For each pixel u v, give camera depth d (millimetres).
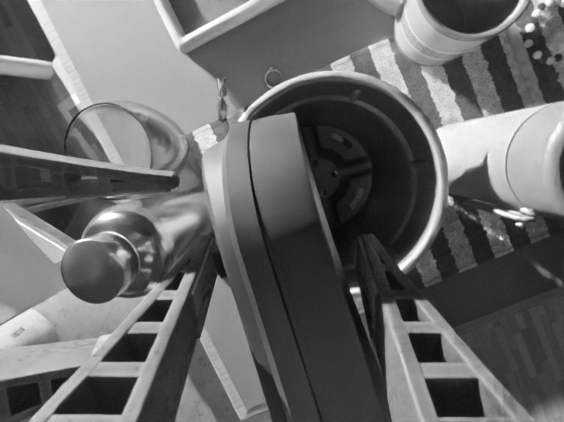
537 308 1183
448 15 399
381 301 97
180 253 298
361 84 265
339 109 337
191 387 683
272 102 274
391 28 411
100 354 82
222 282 459
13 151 110
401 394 79
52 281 502
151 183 117
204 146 433
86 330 676
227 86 421
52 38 428
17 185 109
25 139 1173
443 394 77
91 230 276
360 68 414
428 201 289
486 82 411
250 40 419
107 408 82
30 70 649
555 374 1211
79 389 75
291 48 418
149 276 276
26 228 653
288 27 415
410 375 75
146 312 95
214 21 402
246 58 421
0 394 117
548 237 436
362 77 263
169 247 282
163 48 424
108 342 85
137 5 418
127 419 68
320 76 264
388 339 90
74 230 1051
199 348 672
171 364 86
